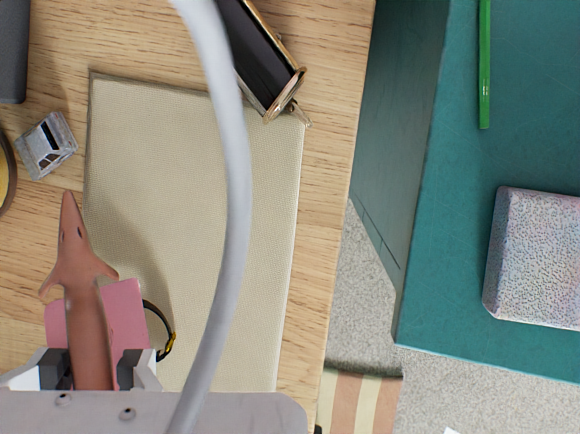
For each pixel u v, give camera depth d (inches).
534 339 14.32
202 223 18.11
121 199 18.09
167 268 18.36
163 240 18.23
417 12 20.11
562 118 13.53
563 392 49.41
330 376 49.39
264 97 15.76
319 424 50.27
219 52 4.09
